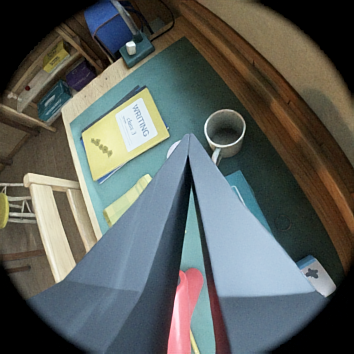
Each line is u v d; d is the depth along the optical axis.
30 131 1.760
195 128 0.426
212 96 0.424
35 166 1.782
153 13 0.928
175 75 0.469
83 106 0.572
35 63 1.247
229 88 0.413
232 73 0.417
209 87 0.431
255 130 0.379
